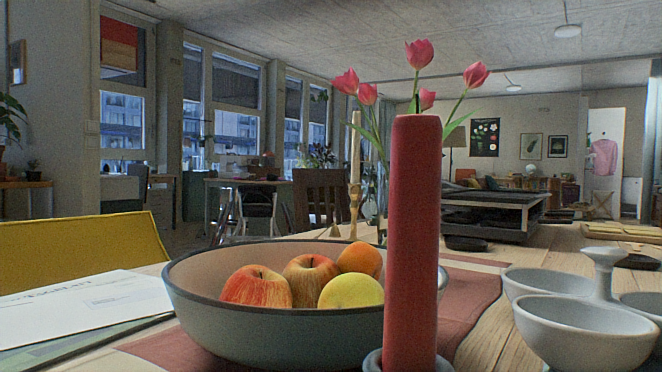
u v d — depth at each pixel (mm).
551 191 1542
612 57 7505
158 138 6215
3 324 447
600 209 8122
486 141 11890
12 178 2746
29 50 3119
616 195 8384
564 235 1218
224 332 317
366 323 309
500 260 859
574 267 813
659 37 6342
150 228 1045
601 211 8104
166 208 5525
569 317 437
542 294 463
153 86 6181
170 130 6157
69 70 2809
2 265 794
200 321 328
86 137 2758
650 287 682
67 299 532
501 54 7485
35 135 3105
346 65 8580
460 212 1296
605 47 6917
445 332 470
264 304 388
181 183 6369
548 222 1028
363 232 1181
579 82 9665
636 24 5813
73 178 2821
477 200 1075
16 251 818
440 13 5582
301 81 9451
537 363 403
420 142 152
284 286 408
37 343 407
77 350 397
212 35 6786
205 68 6997
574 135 10727
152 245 1046
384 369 164
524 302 434
